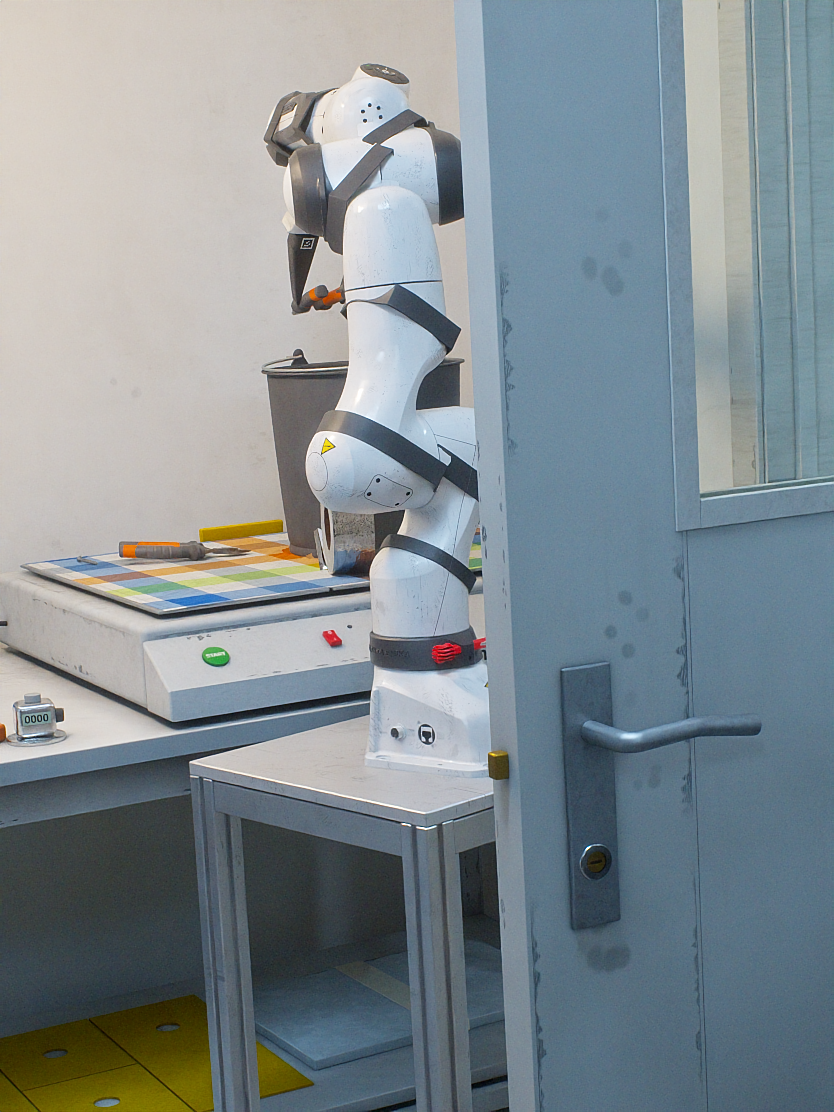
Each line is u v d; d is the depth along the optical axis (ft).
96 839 10.880
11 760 8.052
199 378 10.893
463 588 7.773
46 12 10.320
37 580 10.012
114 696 9.142
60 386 10.545
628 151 5.056
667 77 5.079
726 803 5.393
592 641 5.150
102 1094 9.384
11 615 10.114
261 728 8.525
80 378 10.590
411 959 7.201
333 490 7.511
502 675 5.104
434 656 7.640
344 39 11.088
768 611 5.393
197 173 10.775
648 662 5.234
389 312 7.567
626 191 5.065
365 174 7.748
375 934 11.724
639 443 5.156
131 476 10.771
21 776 8.064
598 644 5.159
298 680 8.627
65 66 10.392
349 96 8.022
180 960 11.175
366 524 9.201
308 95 8.552
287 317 11.094
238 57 10.817
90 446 10.651
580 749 5.146
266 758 7.937
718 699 5.347
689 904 5.370
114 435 10.706
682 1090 5.420
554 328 5.009
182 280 10.795
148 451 10.801
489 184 4.891
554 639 5.098
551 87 4.939
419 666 7.674
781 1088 5.574
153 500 10.841
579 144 4.990
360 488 7.495
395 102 8.030
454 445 7.676
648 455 5.172
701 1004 5.421
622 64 5.023
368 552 9.243
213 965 8.042
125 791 8.414
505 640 5.071
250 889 11.329
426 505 7.746
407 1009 10.116
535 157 4.938
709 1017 5.437
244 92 10.852
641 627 5.214
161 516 10.871
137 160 10.616
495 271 4.919
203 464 10.952
